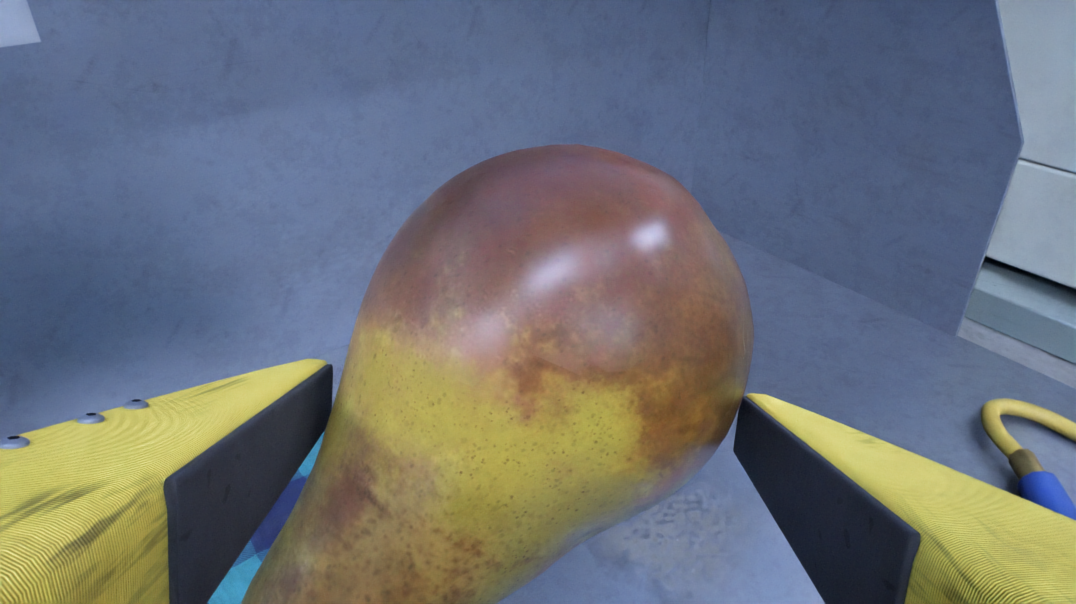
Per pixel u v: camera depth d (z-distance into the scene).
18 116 0.368
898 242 0.566
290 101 0.452
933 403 0.484
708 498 0.414
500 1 0.512
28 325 0.412
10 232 0.388
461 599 0.107
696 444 0.110
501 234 0.102
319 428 0.122
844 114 0.569
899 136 0.537
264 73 0.435
